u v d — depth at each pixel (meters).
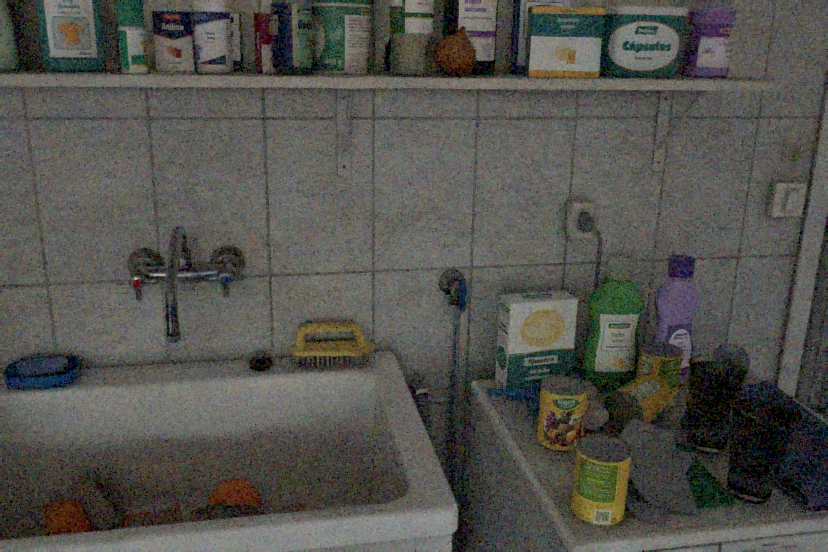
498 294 1.593
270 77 1.171
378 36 1.397
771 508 1.111
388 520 1.031
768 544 1.088
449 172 1.497
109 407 1.396
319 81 1.187
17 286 1.403
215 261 1.442
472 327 1.603
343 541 1.027
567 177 1.547
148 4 1.308
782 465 1.188
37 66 1.303
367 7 1.266
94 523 1.422
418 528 1.044
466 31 1.303
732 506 1.114
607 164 1.556
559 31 1.287
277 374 1.453
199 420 1.436
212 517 1.277
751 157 1.613
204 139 1.390
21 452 1.384
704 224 1.638
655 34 1.327
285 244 1.475
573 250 1.597
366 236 1.502
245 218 1.446
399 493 1.192
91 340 1.457
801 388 3.315
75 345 1.454
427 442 1.216
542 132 1.509
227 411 1.442
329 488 1.518
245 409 1.448
